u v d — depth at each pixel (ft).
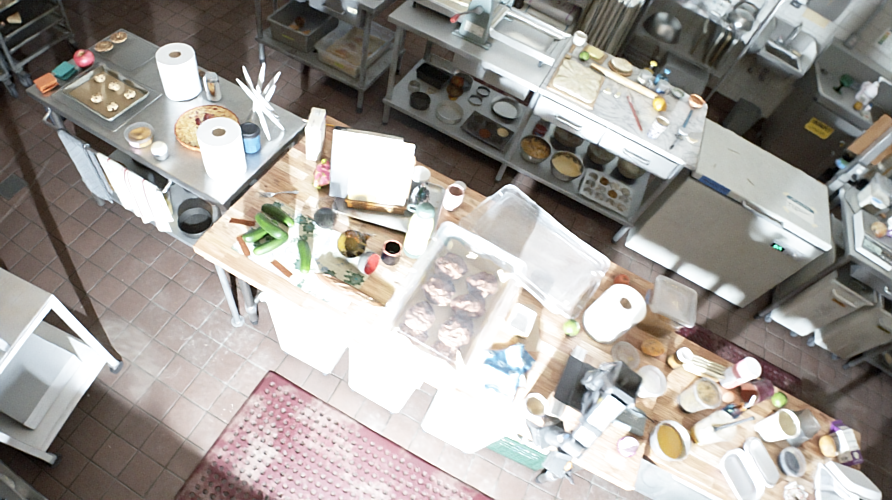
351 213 6.662
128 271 8.590
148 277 8.616
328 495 7.358
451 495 7.737
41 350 6.563
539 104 9.458
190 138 6.744
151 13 12.455
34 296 5.433
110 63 7.285
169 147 6.663
